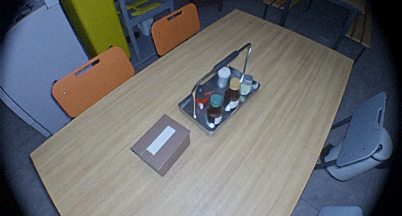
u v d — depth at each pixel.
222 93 0.692
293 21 2.476
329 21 2.528
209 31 0.957
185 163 0.536
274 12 2.629
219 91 0.698
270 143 0.570
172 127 0.517
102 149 0.563
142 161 0.541
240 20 1.026
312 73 0.761
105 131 0.603
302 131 0.593
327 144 1.349
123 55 0.835
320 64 0.798
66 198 0.470
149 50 1.815
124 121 0.626
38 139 1.397
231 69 0.741
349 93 1.662
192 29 1.116
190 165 0.532
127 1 1.723
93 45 1.336
